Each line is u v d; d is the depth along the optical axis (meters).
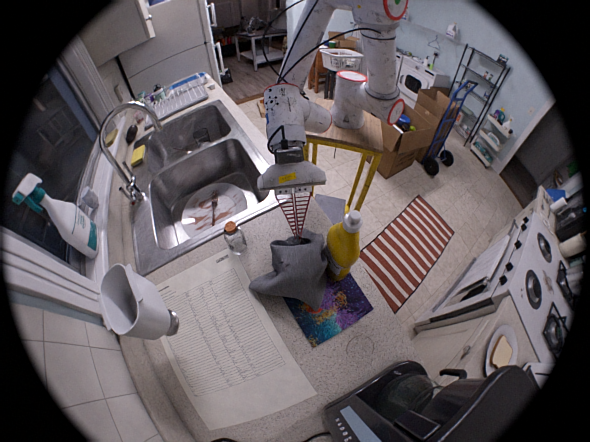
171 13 0.628
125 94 0.860
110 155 0.431
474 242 1.507
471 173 1.948
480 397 0.094
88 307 0.258
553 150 1.462
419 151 1.857
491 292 0.553
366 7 0.222
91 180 0.494
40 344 0.109
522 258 0.480
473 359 0.355
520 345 0.327
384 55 0.357
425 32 1.662
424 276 1.392
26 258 0.132
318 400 0.364
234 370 0.399
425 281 1.378
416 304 1.302
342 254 0.376
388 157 1.641
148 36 0.479
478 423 0.078
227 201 0.817
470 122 2.093
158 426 0.229
